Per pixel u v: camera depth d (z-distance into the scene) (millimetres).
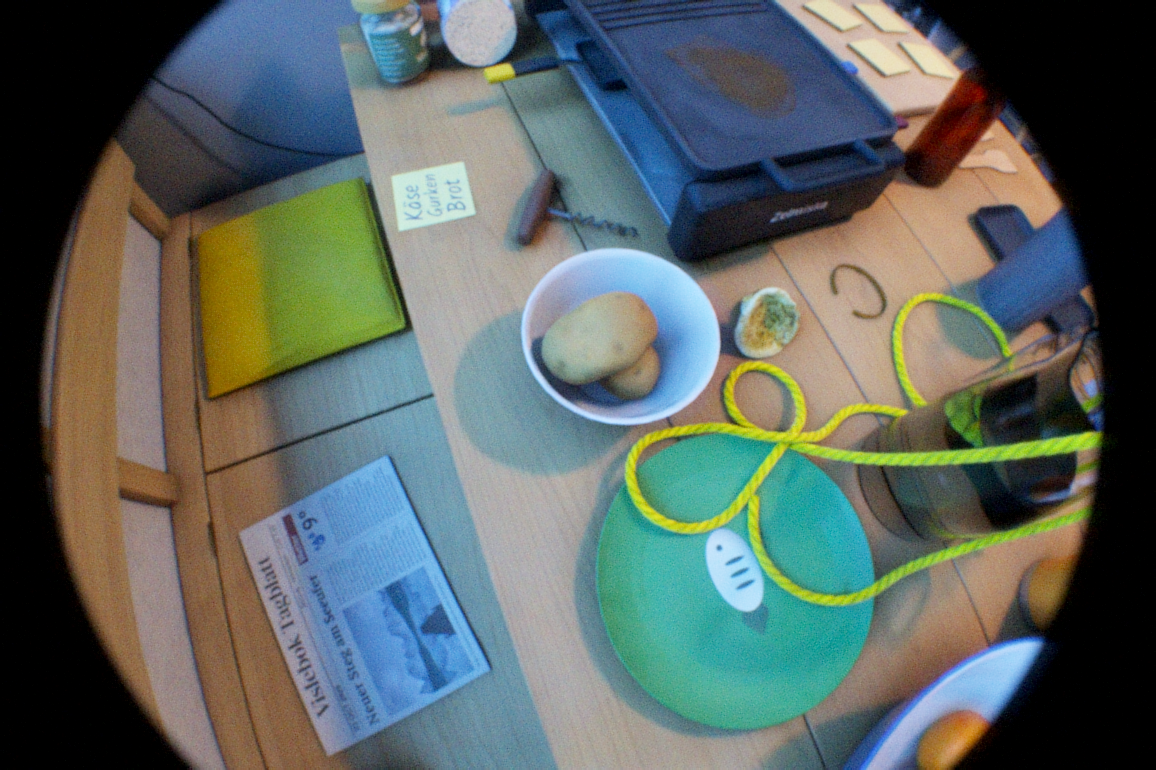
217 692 532
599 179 469
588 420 377
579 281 370
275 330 676
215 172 796
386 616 574
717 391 390
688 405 385
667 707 305
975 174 508
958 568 342
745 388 392
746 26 431
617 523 335
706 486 355
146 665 463
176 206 816
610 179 469
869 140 369
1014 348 418
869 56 541
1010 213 480
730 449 358
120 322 629
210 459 641
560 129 494
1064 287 344
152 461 622
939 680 237
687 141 362
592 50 503
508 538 343
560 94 515
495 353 396
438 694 544
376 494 628
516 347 398
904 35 587
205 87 648
